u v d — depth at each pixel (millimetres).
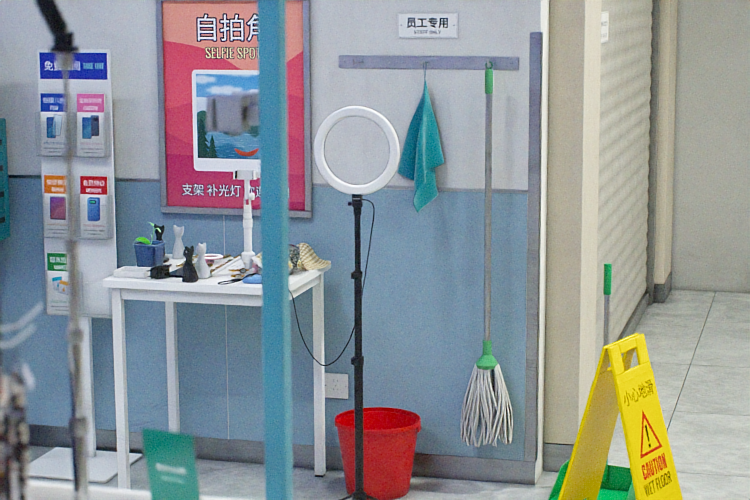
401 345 5463
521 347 5354
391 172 4633
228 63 5453
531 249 5290
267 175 2817
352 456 5243
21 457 1892
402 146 5349
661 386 6718
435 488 5391
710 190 8667
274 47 2775
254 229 5533
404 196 5374
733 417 6237
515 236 5297
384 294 5449
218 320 5625
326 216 5457
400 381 5486
